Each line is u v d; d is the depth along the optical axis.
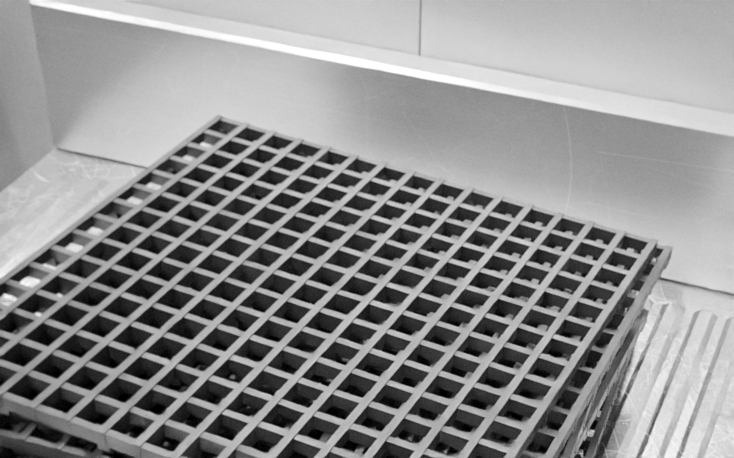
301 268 0.784
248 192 0.838
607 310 0.762
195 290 0.797
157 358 0.703
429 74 0.933
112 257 0.796
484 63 0.948
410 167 0.980
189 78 0.997
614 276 0.796
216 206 0.816
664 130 0.899
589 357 0.758
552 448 0.689
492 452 0.670
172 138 1.034
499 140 0.943
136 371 0.704
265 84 0.979
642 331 0.921
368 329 0.737
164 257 0.772
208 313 0.765
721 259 0.942
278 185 0.862
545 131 0.928
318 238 0.809
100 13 0.990
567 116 0.916
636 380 0.874
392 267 0.782
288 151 0.871
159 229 0.796
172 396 0.681
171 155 0.857
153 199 0.817
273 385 0.705
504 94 0.921
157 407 0.738
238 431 0.676
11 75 1.089
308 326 0.737
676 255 0.952
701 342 0.909
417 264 0.816
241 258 0.776
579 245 0.814
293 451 0.684
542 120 0.924
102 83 1.025
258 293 0.754
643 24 0.894
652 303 0.945
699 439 0.831
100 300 0.750
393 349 0.763
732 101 0.905
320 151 0.874
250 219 0.809
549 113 0.919
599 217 0.954
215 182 0.838
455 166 0.967
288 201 0.837
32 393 0.720
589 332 0.745
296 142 0.880
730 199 0.913
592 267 0.799
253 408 0.734
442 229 0.823
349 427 0.672
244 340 0.718
